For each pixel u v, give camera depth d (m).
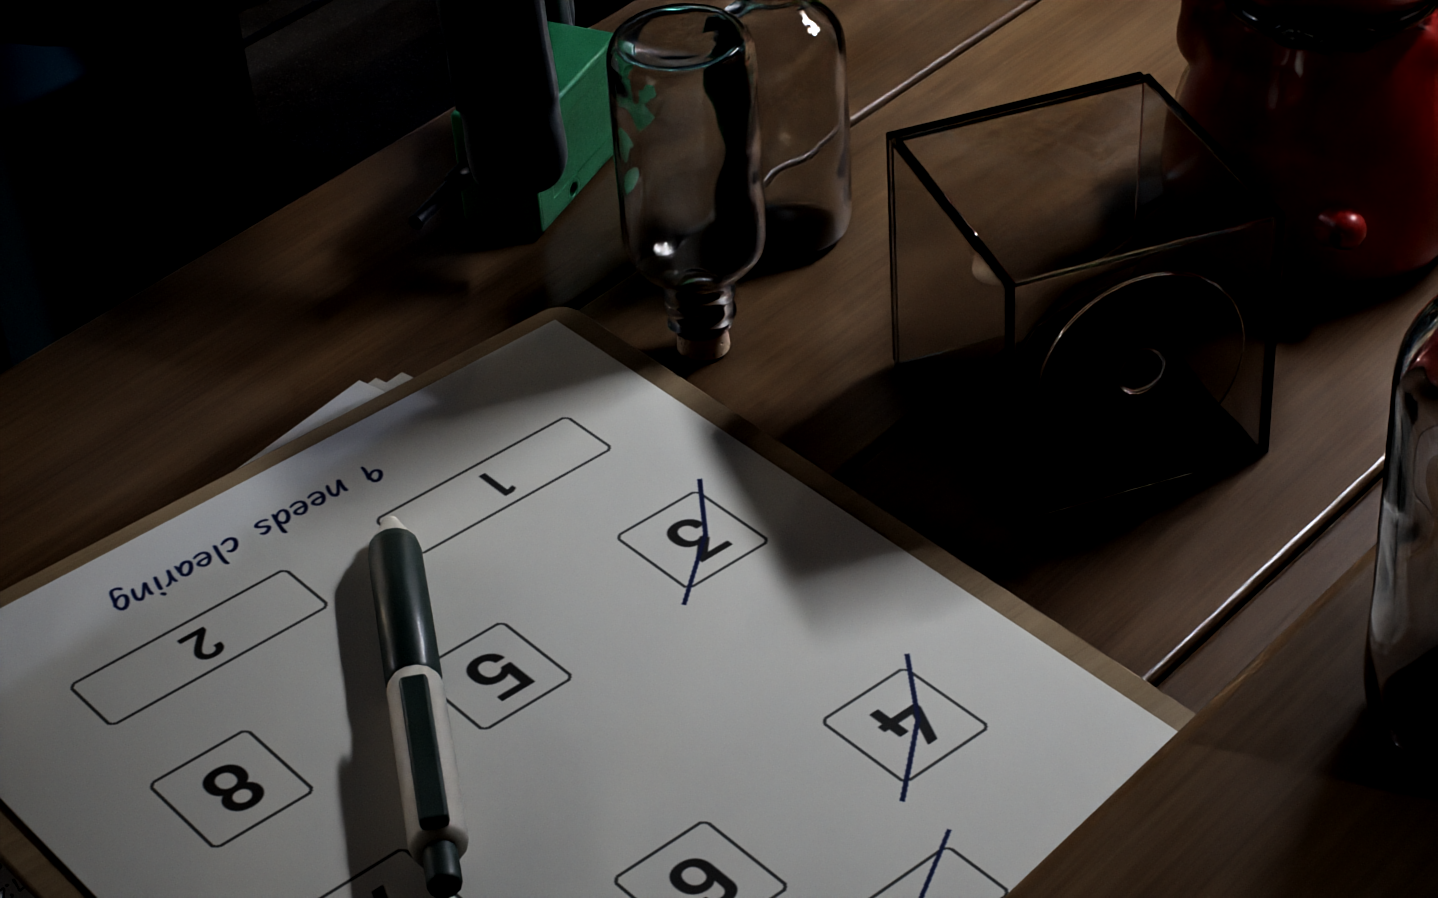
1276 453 0.767
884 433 0.784
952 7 0.966
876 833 0.643
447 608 0.712
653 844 0.644
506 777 0.664
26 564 0.759
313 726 0.681
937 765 0.659
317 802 0.661
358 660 0.699
